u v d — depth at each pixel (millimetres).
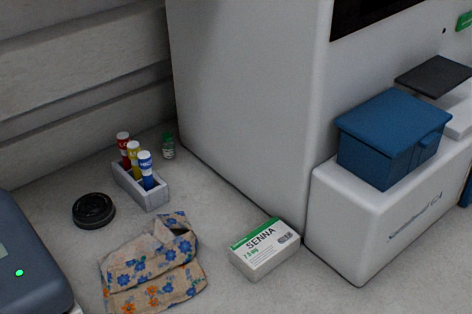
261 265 595
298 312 573
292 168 595
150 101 839
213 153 744
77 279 612
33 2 648
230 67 610
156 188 694
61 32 657
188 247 604
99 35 681
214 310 575
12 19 640
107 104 788
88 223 671
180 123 792
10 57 612
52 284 454
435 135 521
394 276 613
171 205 715
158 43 755
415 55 613
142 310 574
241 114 635
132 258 622
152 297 588
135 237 666
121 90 811
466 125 609
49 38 642
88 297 590
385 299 586
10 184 733
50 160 760
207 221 690
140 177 717
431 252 643
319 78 498
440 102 651
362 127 530
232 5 554
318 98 514
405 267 624
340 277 612
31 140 722
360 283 589
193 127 761
